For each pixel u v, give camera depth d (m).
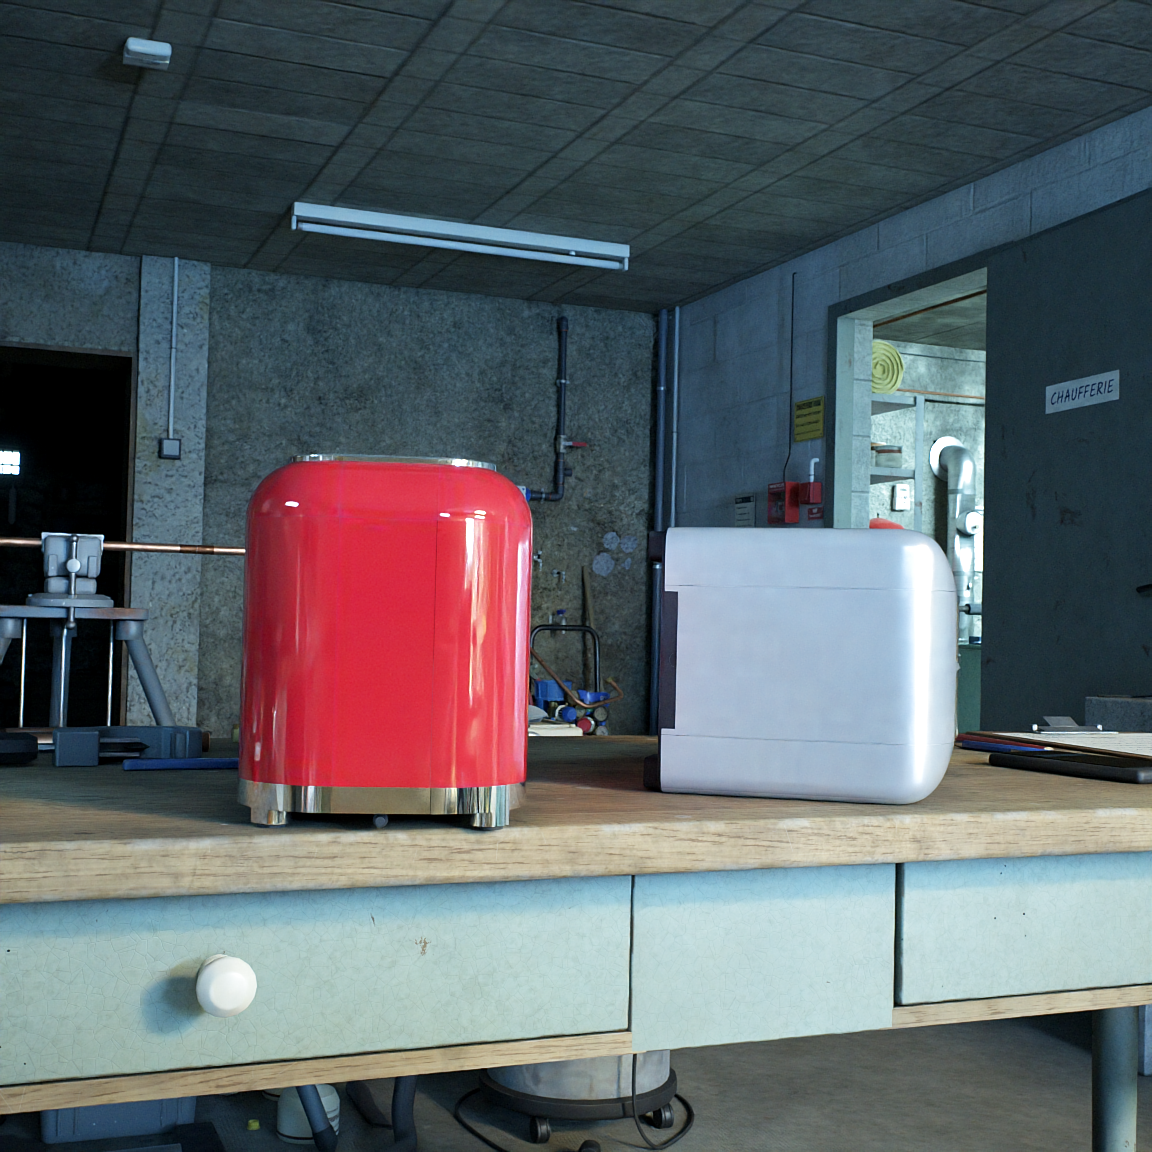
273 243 5.457
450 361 6.175
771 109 3.918
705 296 6.162
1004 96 3.782
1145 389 3.612
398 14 3.360
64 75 3.795
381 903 0.836
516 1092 2.597
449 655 0.780
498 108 3.961
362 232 5.000
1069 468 3.886
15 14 3.413
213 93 3.899
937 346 7.104
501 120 4.055
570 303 6.360
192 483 5.732
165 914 0.792
